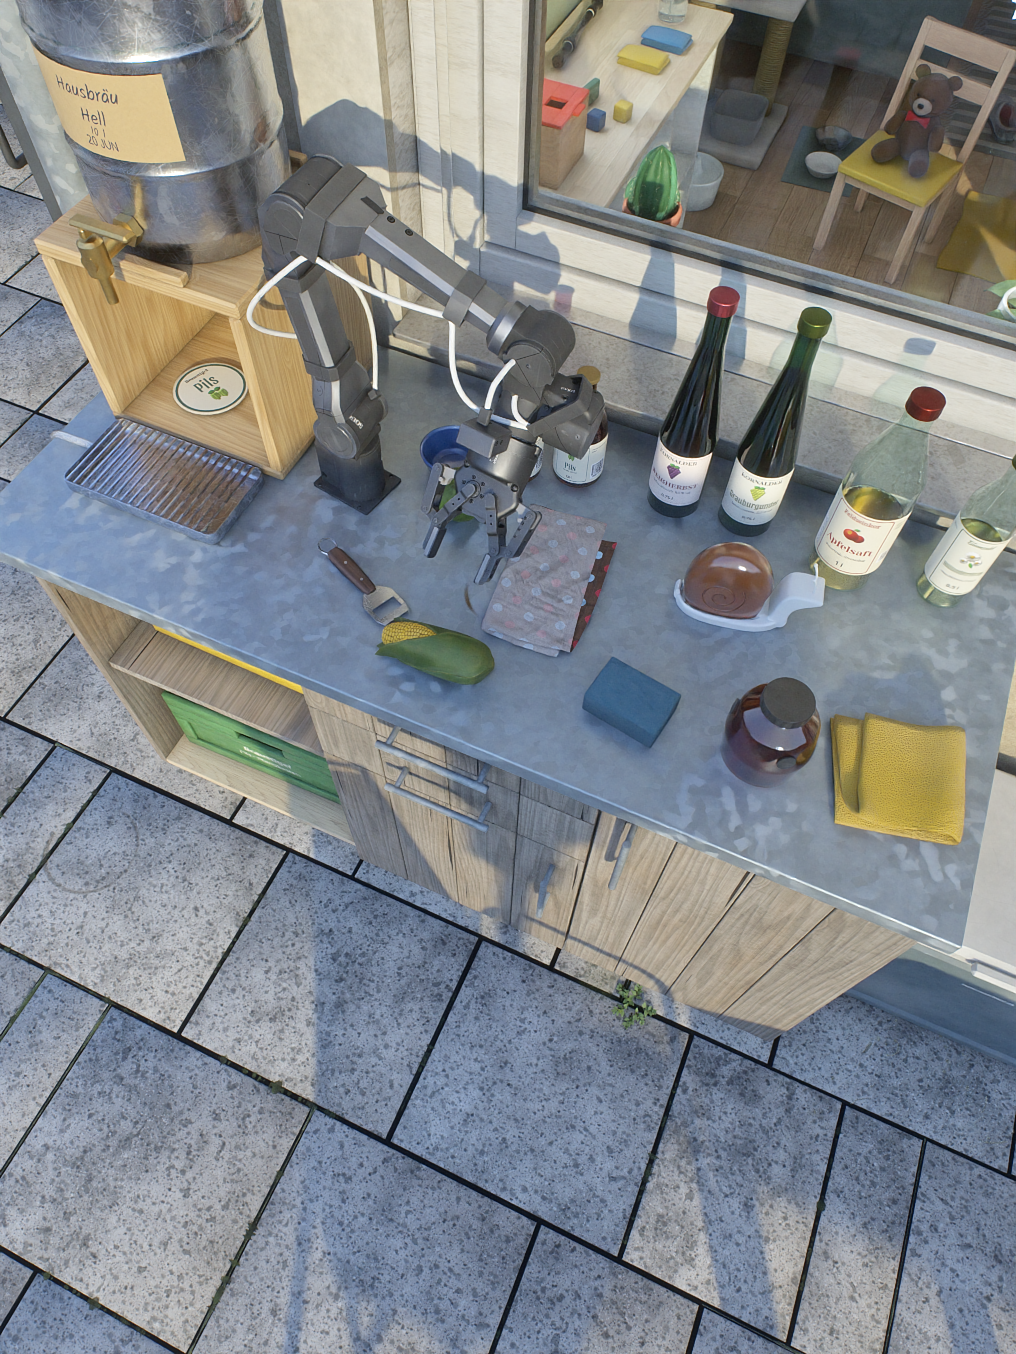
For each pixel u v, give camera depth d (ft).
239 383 4.386
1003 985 4.583
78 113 3.063
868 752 3.473
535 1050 5.628
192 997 5.732
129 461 4.212
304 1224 5.128
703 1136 5.406
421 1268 5.035
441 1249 5.083
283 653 3.719
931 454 4.151
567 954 5.931
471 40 3.778
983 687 3.724
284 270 3.074
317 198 2.914
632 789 3.452
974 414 4.177
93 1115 5.380
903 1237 5.173
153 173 3.175
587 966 5.896
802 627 3.852
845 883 3.286
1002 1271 5.100
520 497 3.409
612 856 4.087
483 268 4.651
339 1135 5.360
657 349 4.470
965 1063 5.651
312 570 3.937
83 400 8.380
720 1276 5.051
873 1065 5.631
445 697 3.634
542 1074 5.558
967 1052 5.684
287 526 4.058
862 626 3.863
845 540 3.696
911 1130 5.468
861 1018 5.772
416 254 2.981
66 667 6.928
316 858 6.217
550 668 3.716
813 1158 5.361
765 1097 5.523
